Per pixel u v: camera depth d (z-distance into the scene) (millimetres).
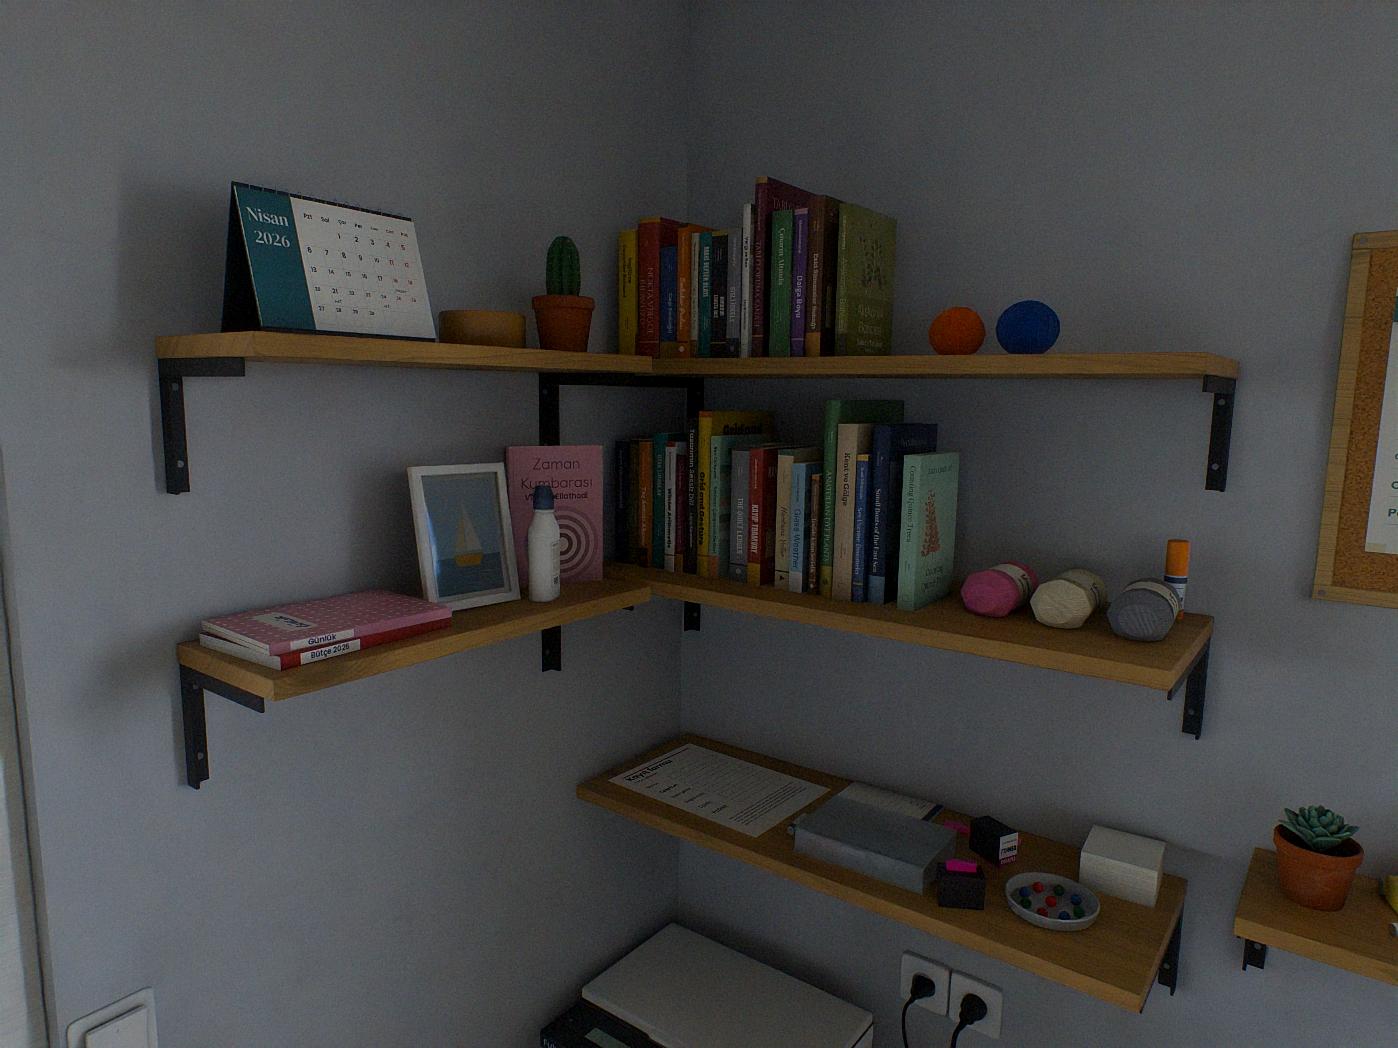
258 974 1076
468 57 1185
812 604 1183
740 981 1514
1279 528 1101
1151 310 1159
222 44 941
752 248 1255
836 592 1214
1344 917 997
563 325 1197
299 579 1068
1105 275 1187
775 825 1338
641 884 1663
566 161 1341
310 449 1063
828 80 1391
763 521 1284
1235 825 1165
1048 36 1197
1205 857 1190
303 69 1012
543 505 1162
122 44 869
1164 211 1138
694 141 1551
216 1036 1042
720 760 1569
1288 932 967
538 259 1316
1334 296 1044
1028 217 1237
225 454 985
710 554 1339
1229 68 1081
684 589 1284
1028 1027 1362
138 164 890
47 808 882
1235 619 1140
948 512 1214
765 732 1595
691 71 1539
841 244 1169
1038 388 1253
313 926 1129
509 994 1417
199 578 976
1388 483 1023
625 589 1256
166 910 983
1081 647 997
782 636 1552
